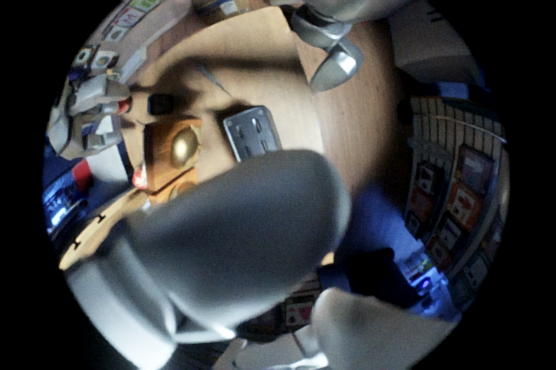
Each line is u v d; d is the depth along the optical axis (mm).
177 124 146
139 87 171
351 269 1659
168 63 159
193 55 159
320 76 372
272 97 194
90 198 362
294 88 188
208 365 318
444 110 464
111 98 65
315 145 222
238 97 195
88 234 86
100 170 276
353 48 239
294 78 181
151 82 171
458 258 325
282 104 198
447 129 498
